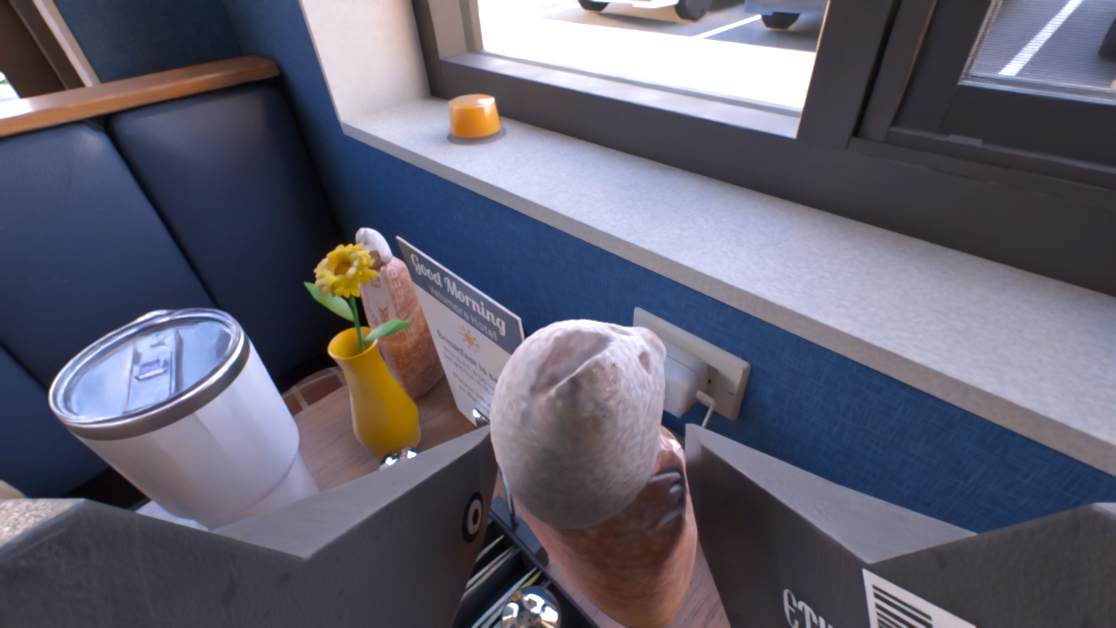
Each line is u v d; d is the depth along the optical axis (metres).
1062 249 0.343
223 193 0.741
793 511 0.055
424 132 0.649
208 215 0.742
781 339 0.359
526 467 0.067
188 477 0.313
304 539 0.050
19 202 0.594
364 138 0.674
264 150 0.758
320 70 0.666
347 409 0.539
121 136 0.647
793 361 0.361
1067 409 0.267
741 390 0.407
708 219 0.441
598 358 0.061
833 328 0.326
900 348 0.308
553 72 0.637
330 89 0.671
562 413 0.061
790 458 0.412
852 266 0.377
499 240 0.562
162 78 0.689
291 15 0.646
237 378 0.315
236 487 0.337
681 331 0.424
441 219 0.634
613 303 0.474
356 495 0.062
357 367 0.413
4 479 0.692
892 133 0.384
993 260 0.374
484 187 0.530
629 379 0.063
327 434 0.514
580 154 0.569
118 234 0.674
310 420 0.529
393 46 0.707
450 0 0.698
